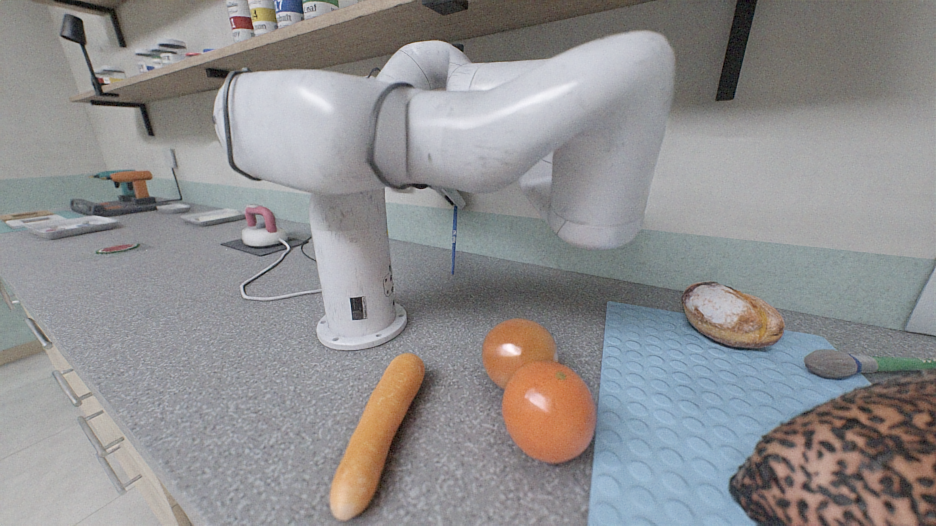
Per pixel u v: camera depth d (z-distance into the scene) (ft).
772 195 1.559
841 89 1.355
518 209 2.260
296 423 1.025
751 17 1.373
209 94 3.921
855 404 0.688
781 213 1.560
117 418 1.114
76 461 4.183
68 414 4.922
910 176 1.328
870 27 1.274
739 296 1.292
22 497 3.769
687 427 0.972
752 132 1.532
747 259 1.678
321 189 0.864
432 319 1.608
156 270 2.316
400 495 0.810
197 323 1.614
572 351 1.345
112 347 1.434
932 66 1.227
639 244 1.923
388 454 0.917
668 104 0.757
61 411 4.981
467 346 1.391
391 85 0.859
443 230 2.658
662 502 0.774
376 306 1.408
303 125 0.770
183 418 1.053
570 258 2.167
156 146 5.184
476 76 1.222
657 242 1.870
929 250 1.358
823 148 1.429
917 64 1.243
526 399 0.819
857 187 1.410
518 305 1.728
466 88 1.237
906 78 1.264
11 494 3.805
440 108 0.857
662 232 1.843
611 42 0.685
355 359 1.321
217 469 0.885
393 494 0.813
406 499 0.801
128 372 1.273
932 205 1.320
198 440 0.973
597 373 1.217
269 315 1.676
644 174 0.836
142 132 5.314
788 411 1.023
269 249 2.689
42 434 4.589
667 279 1.899
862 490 0.597
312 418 1.042
